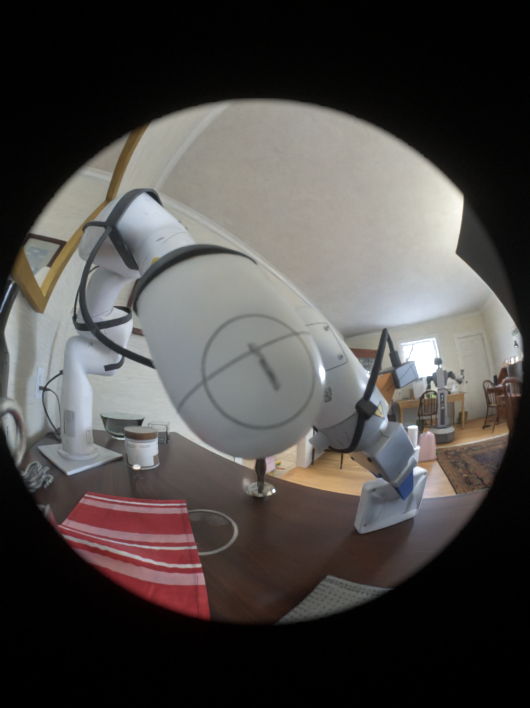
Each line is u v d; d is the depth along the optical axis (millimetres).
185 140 376
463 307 1766
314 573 71
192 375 55
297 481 1541
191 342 57
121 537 81
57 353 402
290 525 162
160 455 408
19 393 133
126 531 95
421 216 727
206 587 53
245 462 2186
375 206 867
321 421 134
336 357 125
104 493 149
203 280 66
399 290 2001
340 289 2279
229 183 848
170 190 808
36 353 226
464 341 2022
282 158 621
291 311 76
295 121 291
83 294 81
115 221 89
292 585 59
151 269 70
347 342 4319
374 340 3781
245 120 301
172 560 77
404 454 103
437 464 983
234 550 113
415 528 78
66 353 229
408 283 1780
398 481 98
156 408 825
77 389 243
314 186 841
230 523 168
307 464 1956
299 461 1975
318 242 1476
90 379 567
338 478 1471
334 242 1438
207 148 503
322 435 141
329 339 129
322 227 1271
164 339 58
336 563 78
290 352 63
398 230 1023
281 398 56
